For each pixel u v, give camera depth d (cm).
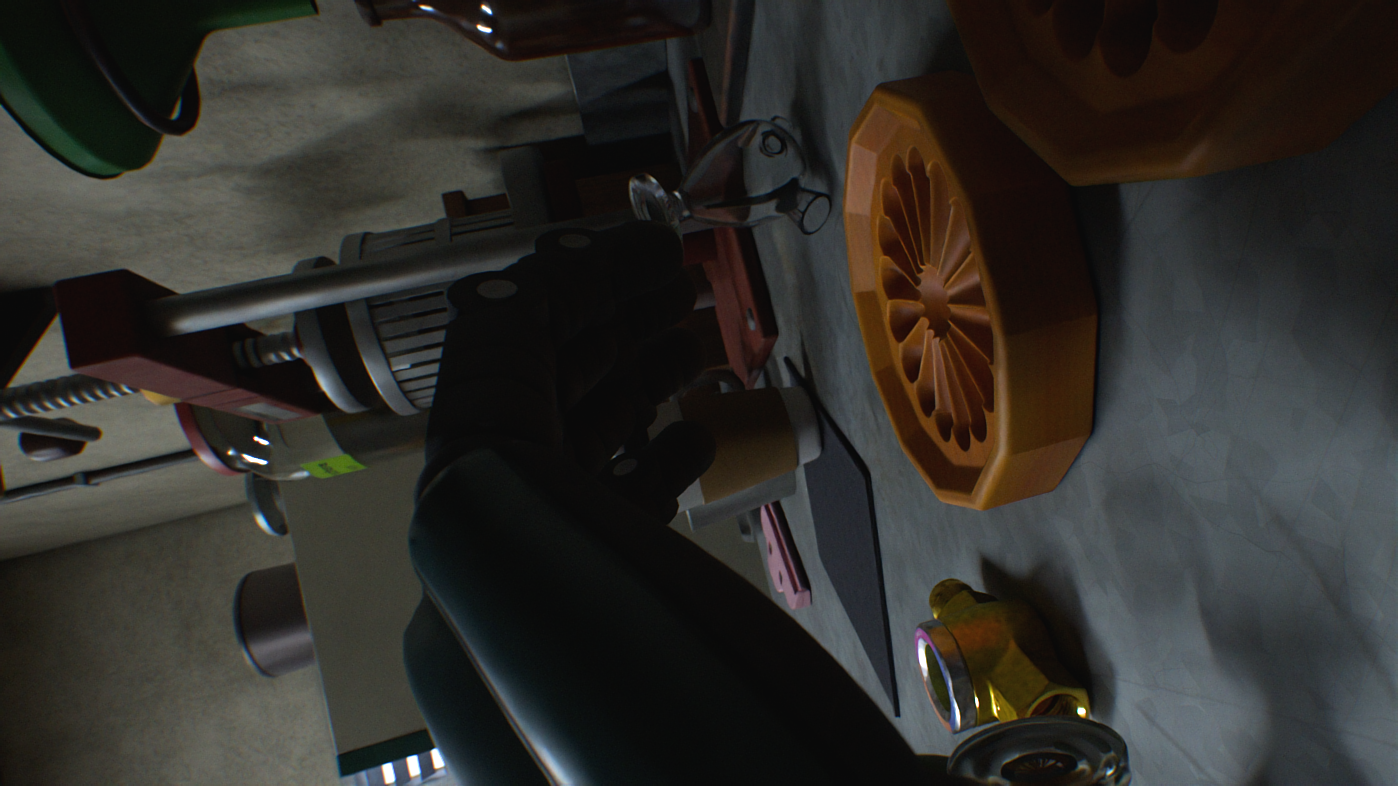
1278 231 12.0
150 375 52.2
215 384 57.3
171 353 51.8
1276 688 14.6
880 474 38.2
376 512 127.1
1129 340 16.3
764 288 55.7
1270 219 12.1
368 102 75.7
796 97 36.3
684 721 6.3
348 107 75.6
